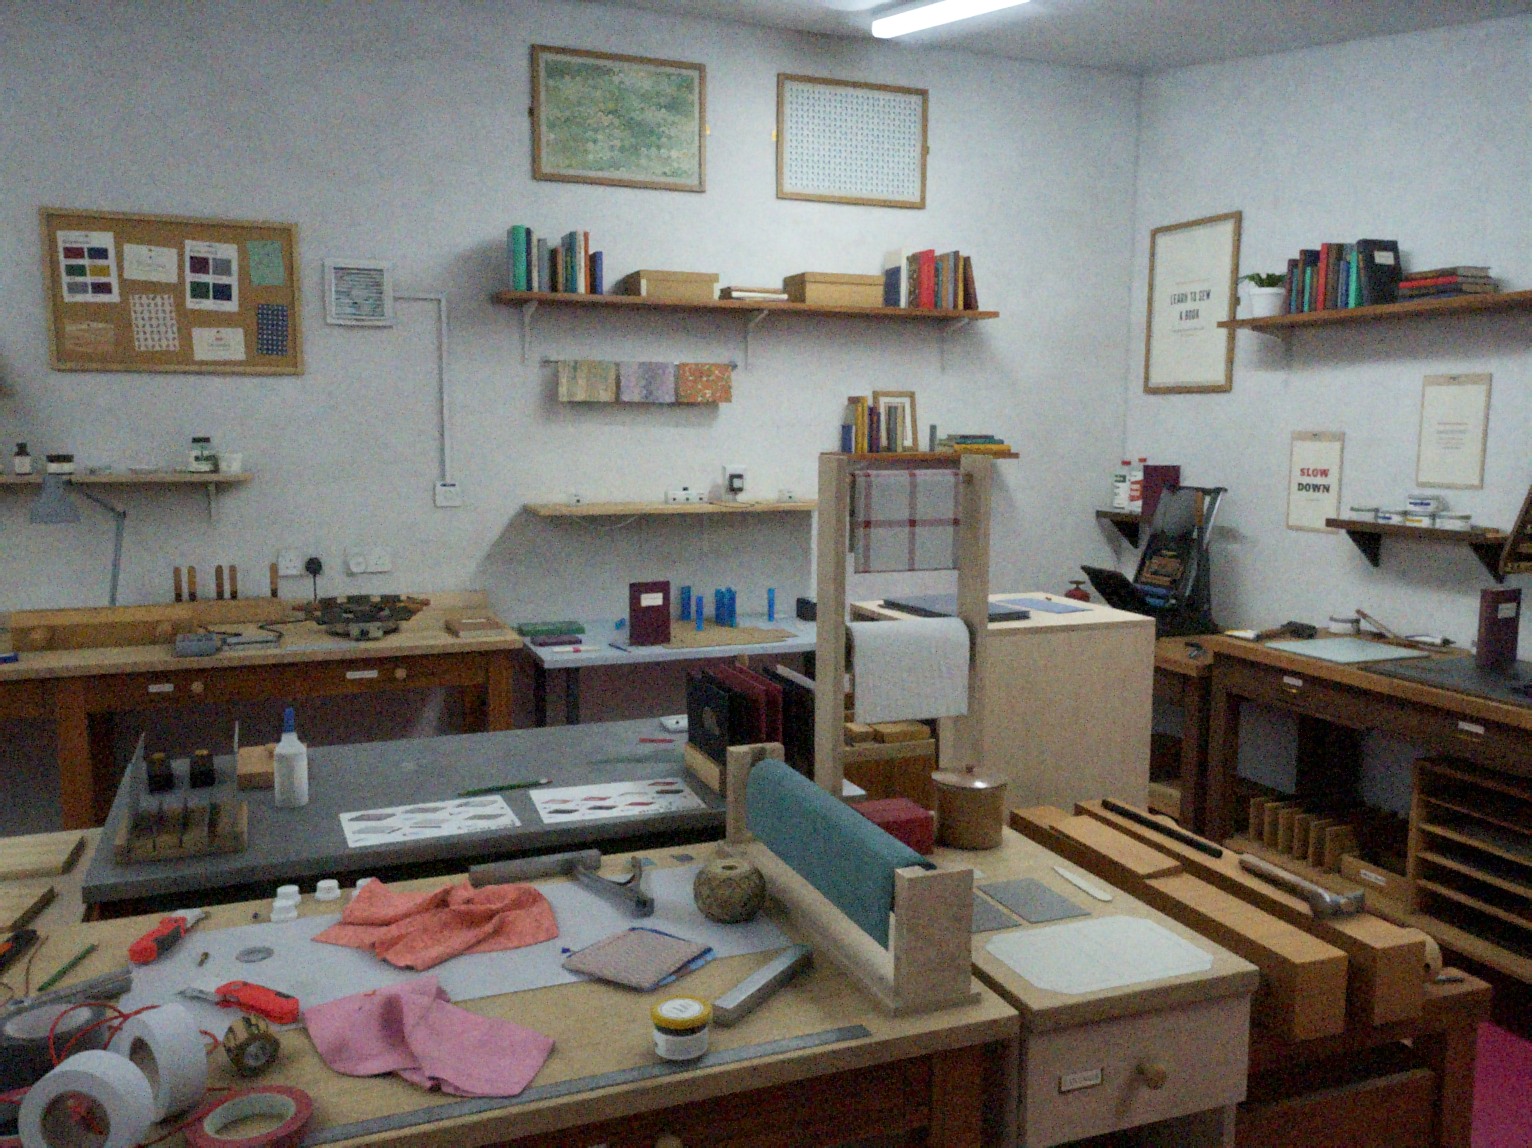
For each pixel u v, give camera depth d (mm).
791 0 4072
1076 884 1913
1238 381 4753
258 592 4192
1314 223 4391
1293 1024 1831
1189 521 4680
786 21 4481
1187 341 4991
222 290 4038
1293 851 3920
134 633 3671
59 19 3810
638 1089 1336
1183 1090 1631
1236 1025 1651
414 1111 1287
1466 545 3888
